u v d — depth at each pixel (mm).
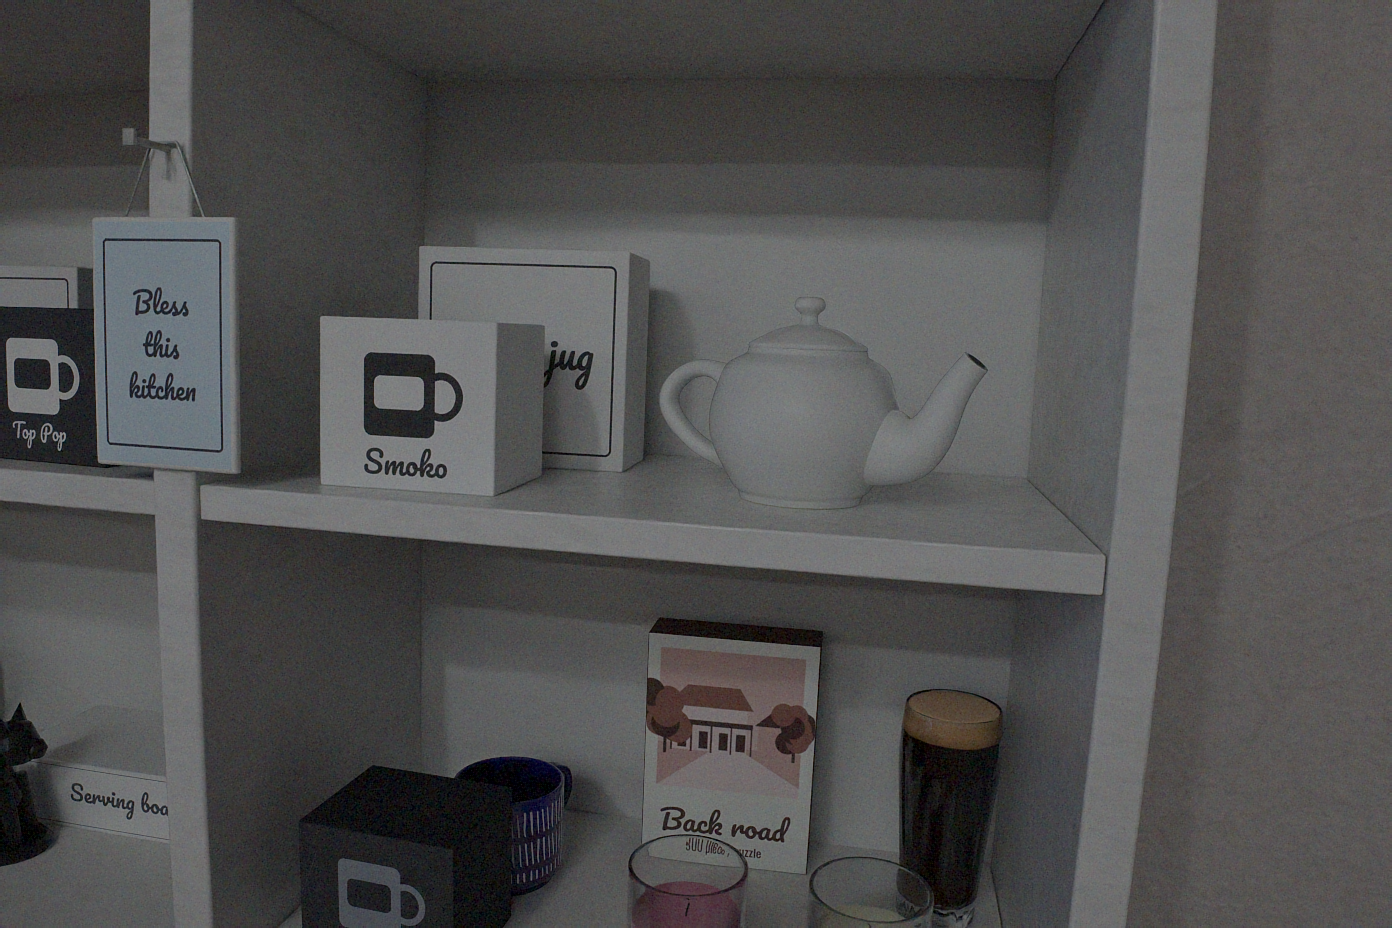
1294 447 767
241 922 657
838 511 597
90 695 993
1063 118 713
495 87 841
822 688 847
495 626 897
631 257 710
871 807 851
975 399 796
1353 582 769
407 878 634
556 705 895
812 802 860
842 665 841
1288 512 773
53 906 701
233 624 635
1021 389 788
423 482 601
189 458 580
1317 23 729
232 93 598
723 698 799
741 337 826
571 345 718
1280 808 799
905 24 643
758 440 582
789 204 806
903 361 803
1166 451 484
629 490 644
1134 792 505
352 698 793
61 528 976
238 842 651
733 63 756
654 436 849
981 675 820
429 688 917
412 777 722
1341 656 777
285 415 679
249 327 633
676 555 541
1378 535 762
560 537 553
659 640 801
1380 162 731
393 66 790
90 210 929
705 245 822
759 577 846
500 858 701
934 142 779
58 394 643
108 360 583
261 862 678
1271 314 759
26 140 935
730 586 852
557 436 728
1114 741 504
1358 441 757
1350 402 755
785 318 817
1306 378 759
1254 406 769
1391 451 753
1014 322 783
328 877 648
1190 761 809
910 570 518
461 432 594
